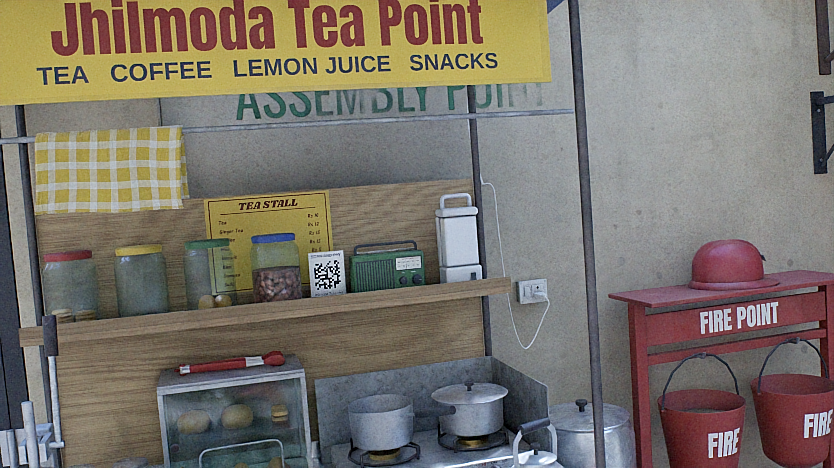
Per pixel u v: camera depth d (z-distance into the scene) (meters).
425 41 1.489
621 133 2.537
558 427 2.079
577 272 2.515
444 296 2.050
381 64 1.467
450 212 2.110
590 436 2.044
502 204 2.435
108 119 2.022
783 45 2.697
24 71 1.301
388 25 1.468
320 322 2.157
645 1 2.542
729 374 2.690
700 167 2.623
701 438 2.294
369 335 2.196
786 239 2.732
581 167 1.599
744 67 2.656
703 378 2.662
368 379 2.145
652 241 2.585
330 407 2.120
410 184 2.210
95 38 1.330
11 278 1.971
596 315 1.618
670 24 2.571
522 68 1.544
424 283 2.110
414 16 1.481
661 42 2.564
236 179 2.214
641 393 2.370
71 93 1.323
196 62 1.377
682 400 2.531
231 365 1.973
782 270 2.733
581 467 2.040
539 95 2.454
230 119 2.203
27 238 1.937
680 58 2.586
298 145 2.257
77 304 1.984
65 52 1.317
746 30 2.652
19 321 1.986
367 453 1.889
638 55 2.543
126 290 2.016
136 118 2.041
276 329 2.125
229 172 2.208
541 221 2.473
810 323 2.776
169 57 1.364
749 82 2.664
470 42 1.513
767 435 2.476
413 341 2.232
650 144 2.568
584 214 1.605
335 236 2.159
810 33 2.726
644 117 2.558
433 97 2.361
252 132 2.221
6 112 1.954
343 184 2.298
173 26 1.364
